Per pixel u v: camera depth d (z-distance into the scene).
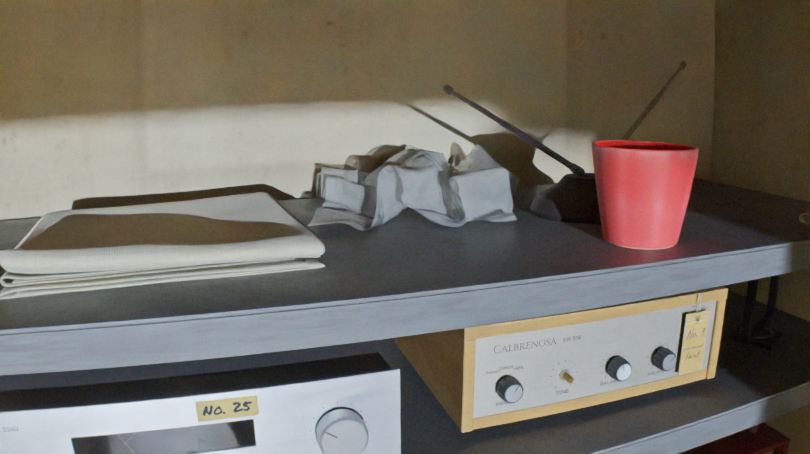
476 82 0.950
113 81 0.791
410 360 0.736
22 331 0.382
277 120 0.870
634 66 1.033
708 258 0.553
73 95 0.777
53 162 0.785
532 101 0.985
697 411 0.613
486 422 0.588
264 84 0.855
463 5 0.920
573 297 0.510
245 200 0.720
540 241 0.615
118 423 0.451
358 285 0.483
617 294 0.525
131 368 0.520
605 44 1.007
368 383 0.513
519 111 0.981
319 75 0.876
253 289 0.474
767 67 0.965
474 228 0.678
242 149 0.863
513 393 0.566
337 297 0.455
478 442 0.584
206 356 0.426
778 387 0.646
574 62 0.995
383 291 0.468
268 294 0.462
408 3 0.894
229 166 0.862
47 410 0.431
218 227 0.614
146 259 0.471
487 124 0.968
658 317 0.623
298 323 0.442
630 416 0.616
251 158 0.870
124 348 0.407
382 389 0.518
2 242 0.632
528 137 0.697
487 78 0.954
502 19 0.943
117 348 0.405
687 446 0.597
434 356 0.646
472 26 0.930
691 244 0.591
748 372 0.692
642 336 0.621
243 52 0.838
